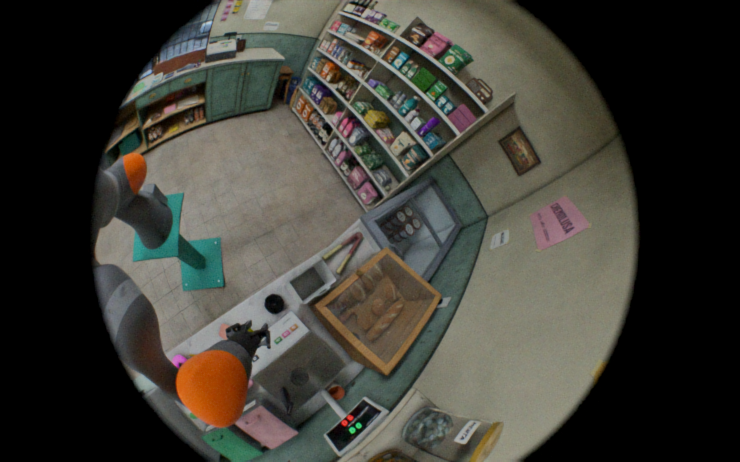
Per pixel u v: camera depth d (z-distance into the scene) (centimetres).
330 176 217.3
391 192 178.1
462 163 145.2
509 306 49.6
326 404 55.5
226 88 116.4
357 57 147.3
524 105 77.2
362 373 69.3
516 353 30.8
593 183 37.2
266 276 138.8
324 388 52.4
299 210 179.0
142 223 28.7
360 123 179.2
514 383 22.7
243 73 113.0
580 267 28.6
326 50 133.8
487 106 101.7
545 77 45.5
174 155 108.9
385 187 184.4
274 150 187.1
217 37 57.6
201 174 128.0
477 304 65.8
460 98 113.9
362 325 76.0
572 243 38.9
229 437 18.1
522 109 80.6
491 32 50.6
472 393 29.8
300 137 215.7
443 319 73.9
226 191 141.0
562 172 77.0
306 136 222.0
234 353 22.0
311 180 200.2
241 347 25.3
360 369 70.7
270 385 42.0
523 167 104.3
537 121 75.8
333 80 160.9
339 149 202.0
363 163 185.2
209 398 9.4
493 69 76.9
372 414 30.8
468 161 140.2
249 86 138.5
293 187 184.5
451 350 52.7
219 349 20.1
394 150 155.1
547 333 26.4
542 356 22.1
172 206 50.2
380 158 190.7
